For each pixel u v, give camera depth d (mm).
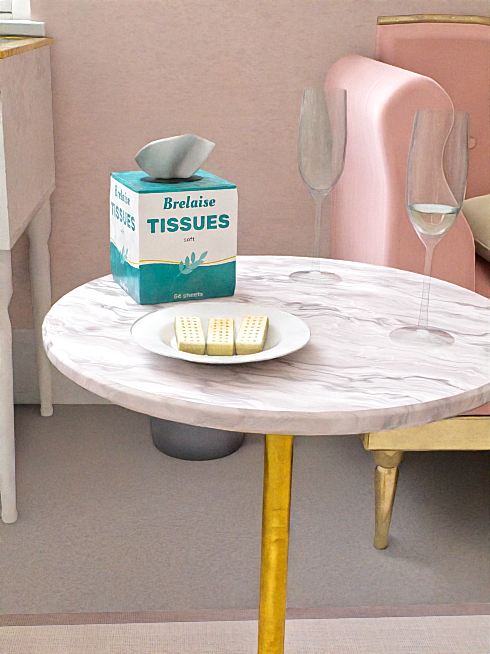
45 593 1457
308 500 1750
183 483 1800
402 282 1116
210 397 777
